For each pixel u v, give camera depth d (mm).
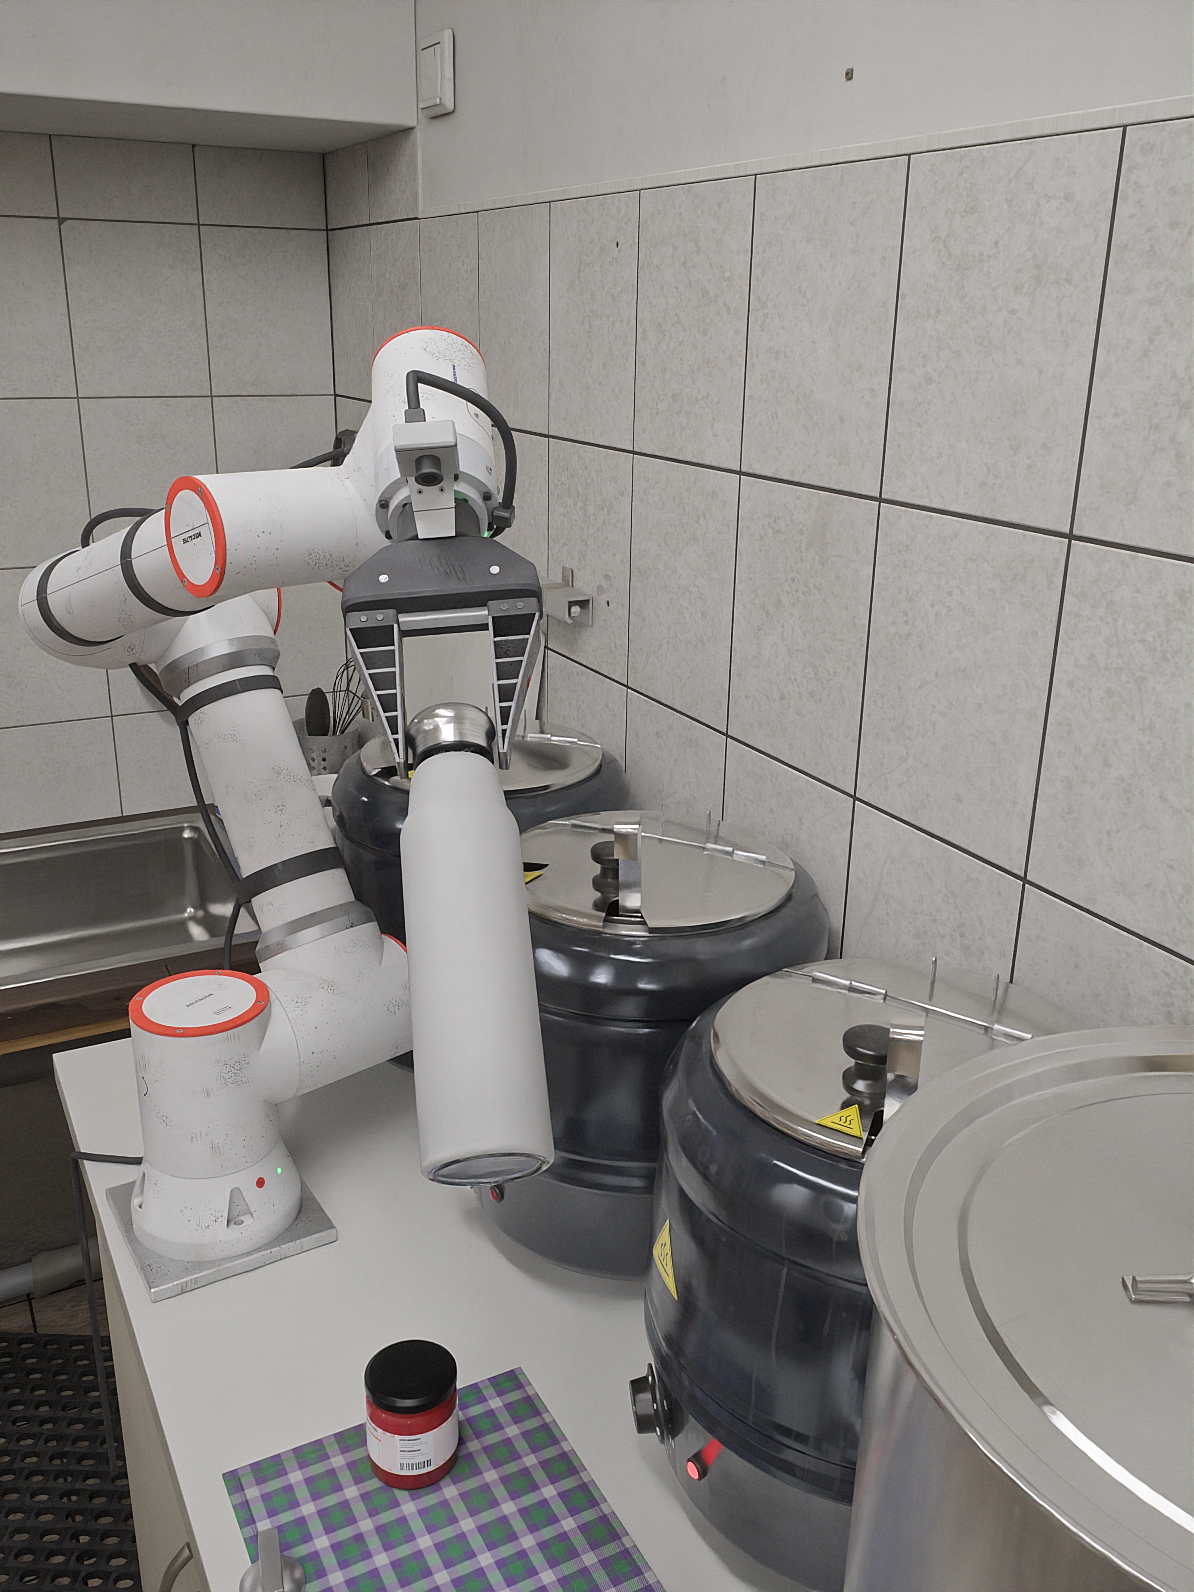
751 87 1157
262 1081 1170
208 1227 1170
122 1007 1724
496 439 1708
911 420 1036
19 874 2151
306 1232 1214
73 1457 2108
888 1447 519
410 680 2001
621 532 1458
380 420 889
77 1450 2120
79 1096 1441
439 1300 1155
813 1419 787
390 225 1919
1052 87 880
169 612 1014
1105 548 891
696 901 1071
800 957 1072
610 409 1441
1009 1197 574
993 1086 644
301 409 2225
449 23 1665
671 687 1412
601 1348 1105
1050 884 977
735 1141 795
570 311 1488
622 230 1368
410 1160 1344
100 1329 2386
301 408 2224
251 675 1280
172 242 2060
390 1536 929
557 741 1459
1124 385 859
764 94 1143
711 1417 841
